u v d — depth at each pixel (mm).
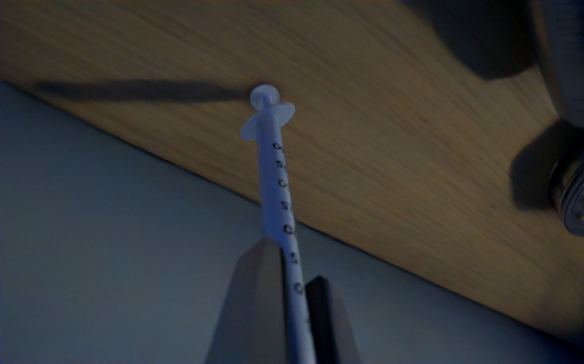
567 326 289
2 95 121
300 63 117
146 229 132
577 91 99
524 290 229
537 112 137
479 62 122
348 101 128
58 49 102
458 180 157
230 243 154
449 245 186
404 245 181
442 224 174
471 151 147
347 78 122
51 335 88
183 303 122
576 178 144
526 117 139
